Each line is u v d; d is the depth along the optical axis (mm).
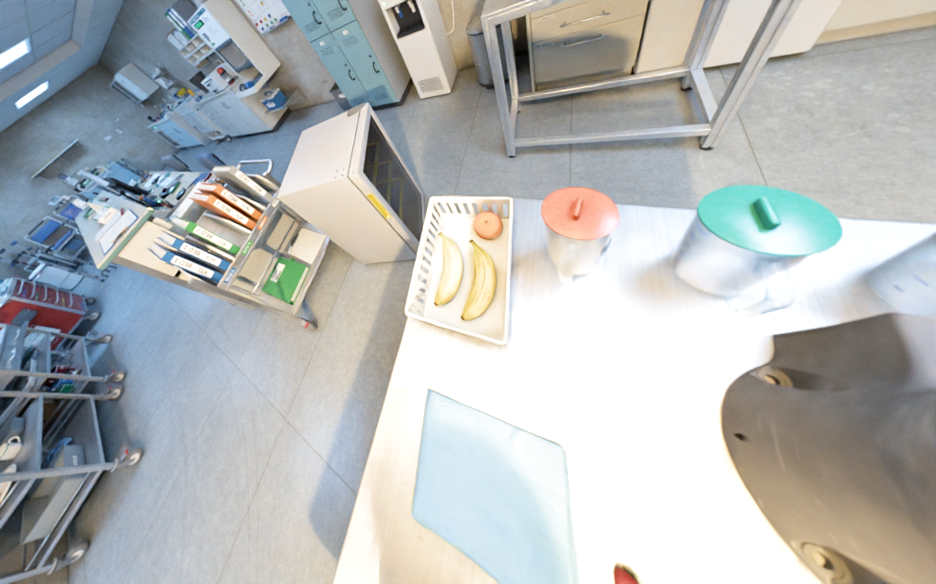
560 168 1451
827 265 349
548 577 316
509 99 1959
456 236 639
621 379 381
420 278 627
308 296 1825
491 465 392
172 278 1484
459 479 400
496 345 478
